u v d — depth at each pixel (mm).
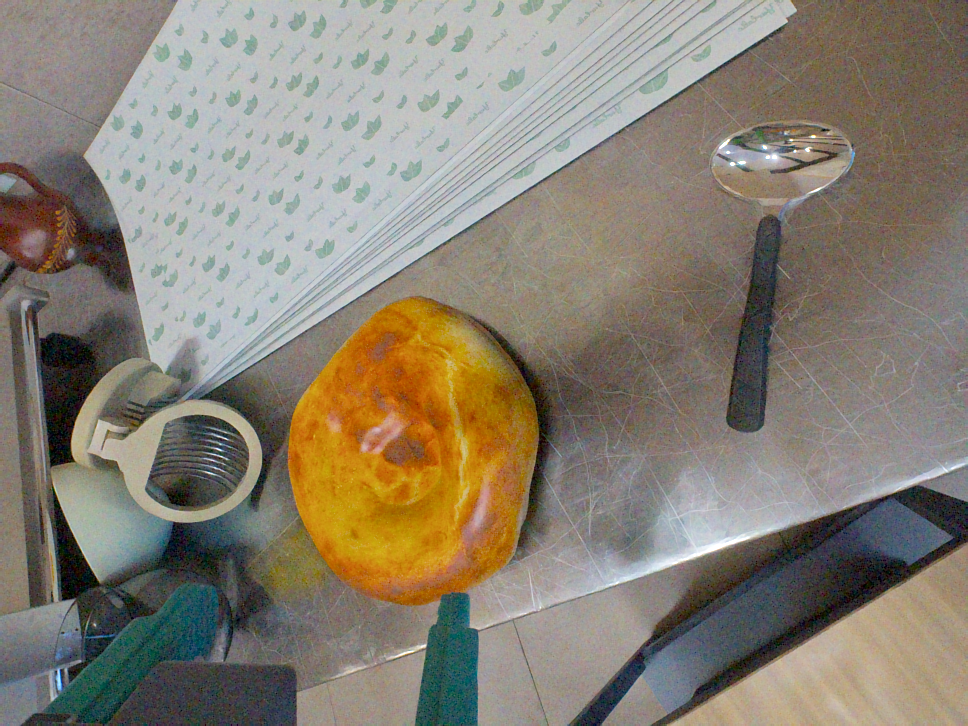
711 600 1122
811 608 914
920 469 303
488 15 468
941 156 318
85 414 485
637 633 1179
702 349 365
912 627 389
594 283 406
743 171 363
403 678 1429
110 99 706
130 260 679
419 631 434
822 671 410
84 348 723
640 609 1183
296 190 551
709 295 367
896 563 870
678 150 390
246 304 564
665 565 357
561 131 430
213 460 542
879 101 337
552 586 390
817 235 342
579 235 417
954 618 380
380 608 454
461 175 464
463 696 165
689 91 392
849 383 324
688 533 353
